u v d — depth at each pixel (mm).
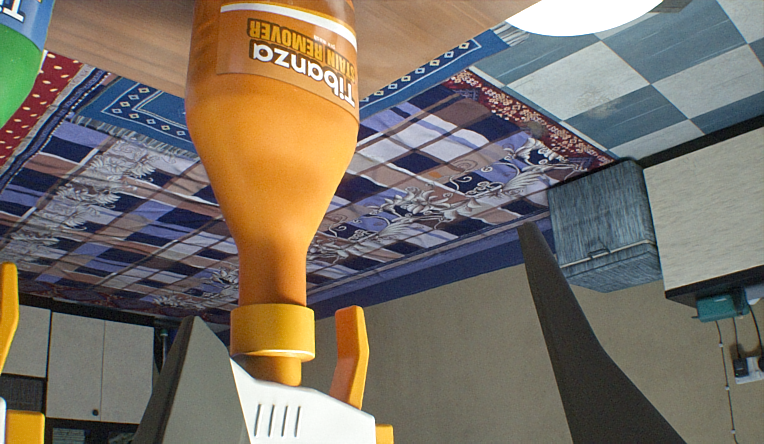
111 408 3791
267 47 273
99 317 3934
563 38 1625
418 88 1812
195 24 287
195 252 3031
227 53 267
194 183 2324
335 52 301
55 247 2878
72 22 334
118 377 3882
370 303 3683
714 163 2058
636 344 2569
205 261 3161
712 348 2343
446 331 3279
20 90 231
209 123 265
